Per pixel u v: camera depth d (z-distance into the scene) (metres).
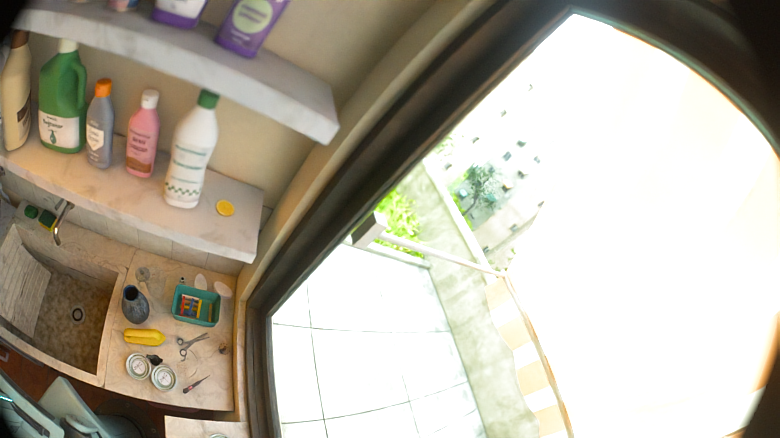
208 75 0.236
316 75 0.485
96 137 0.262
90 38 0.099
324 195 0.543
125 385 0.399
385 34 0.441
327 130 0.353
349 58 0.471
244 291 0.819
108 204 0.308
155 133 0.354
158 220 0.393
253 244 0.546
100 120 0.247
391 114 0.428
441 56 0.364
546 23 0.256
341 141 0.489
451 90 0.395
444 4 0.359
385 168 0.486
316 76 0.487
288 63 0.420
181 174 0.392
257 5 0.238
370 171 0.504
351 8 0.381
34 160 0.147
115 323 0.487
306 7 0.359
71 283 0.487
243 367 0.704
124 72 0.292
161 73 0.347
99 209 0.299
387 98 0.426
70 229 0.457
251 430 0.552
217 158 0.568
